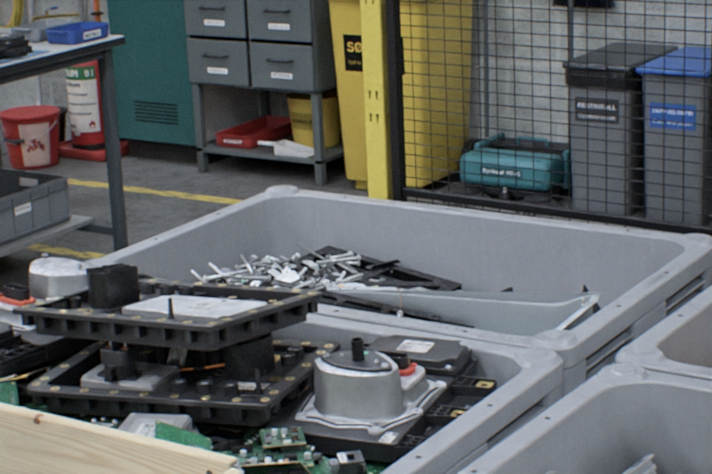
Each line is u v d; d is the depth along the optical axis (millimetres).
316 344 3124
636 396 2910
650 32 7100
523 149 7415
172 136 8019
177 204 7335
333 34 7242
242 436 3072
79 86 8175
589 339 3143
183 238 3954
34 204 6225
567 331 3138
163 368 3087
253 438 2945
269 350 3021
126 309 3061
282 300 3025
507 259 3964
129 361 3023
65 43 5989
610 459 2920
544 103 7456
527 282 3949
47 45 5998
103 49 6050
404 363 2935
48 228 6292
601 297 3853
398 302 3559
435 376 3010
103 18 8709
